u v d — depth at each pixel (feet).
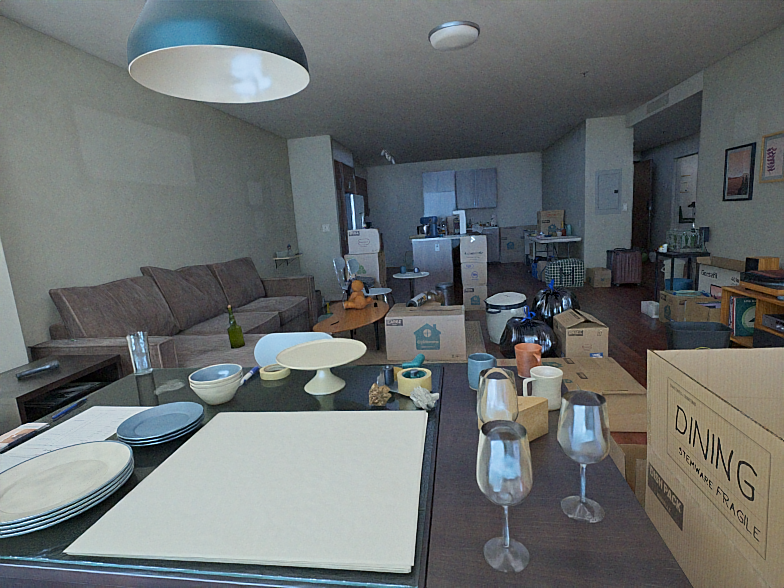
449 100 16.254
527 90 15.625
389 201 35.212
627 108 19.820
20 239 8.198
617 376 9.346
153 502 2.613
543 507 2.416
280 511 2.451
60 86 9.168
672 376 2.735
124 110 10.929
